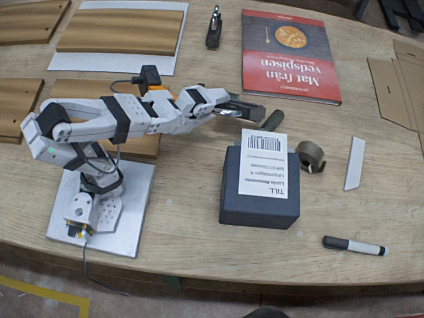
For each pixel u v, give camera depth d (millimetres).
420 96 734
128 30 737
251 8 822
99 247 525
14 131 610
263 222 543
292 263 549
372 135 671
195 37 759
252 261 548
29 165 597
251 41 740
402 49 808
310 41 757
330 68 722
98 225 526
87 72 700
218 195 595
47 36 730
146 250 546
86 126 355
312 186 612
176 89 689
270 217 518
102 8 773
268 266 545
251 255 552
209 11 806
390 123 690
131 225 545
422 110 714
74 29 737
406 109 709
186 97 485
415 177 634
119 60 714
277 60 719
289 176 535
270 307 224
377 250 545
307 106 690
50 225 534
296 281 536
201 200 589
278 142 559
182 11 774
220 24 742
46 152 337
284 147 556
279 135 565
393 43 818
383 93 723
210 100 510
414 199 611
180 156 623
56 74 696
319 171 603
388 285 1148
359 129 675
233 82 705
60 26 768
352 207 598
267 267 544
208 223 572
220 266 541
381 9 2231
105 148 604
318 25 788
